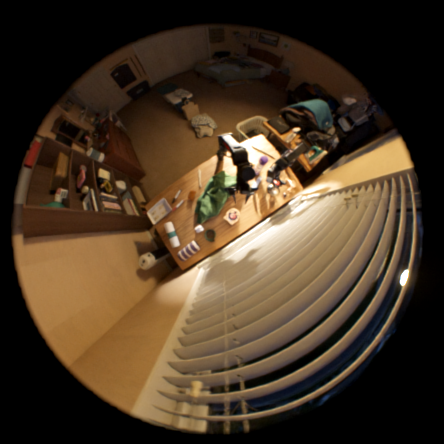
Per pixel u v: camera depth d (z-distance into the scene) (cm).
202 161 172.9
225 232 99.4
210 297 40.2
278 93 158.1
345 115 49.2
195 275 72.8
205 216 93.7
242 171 43.4
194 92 166.5
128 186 134.8
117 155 101.0
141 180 177.3
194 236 100.4
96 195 69.1
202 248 100.5
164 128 172.6
